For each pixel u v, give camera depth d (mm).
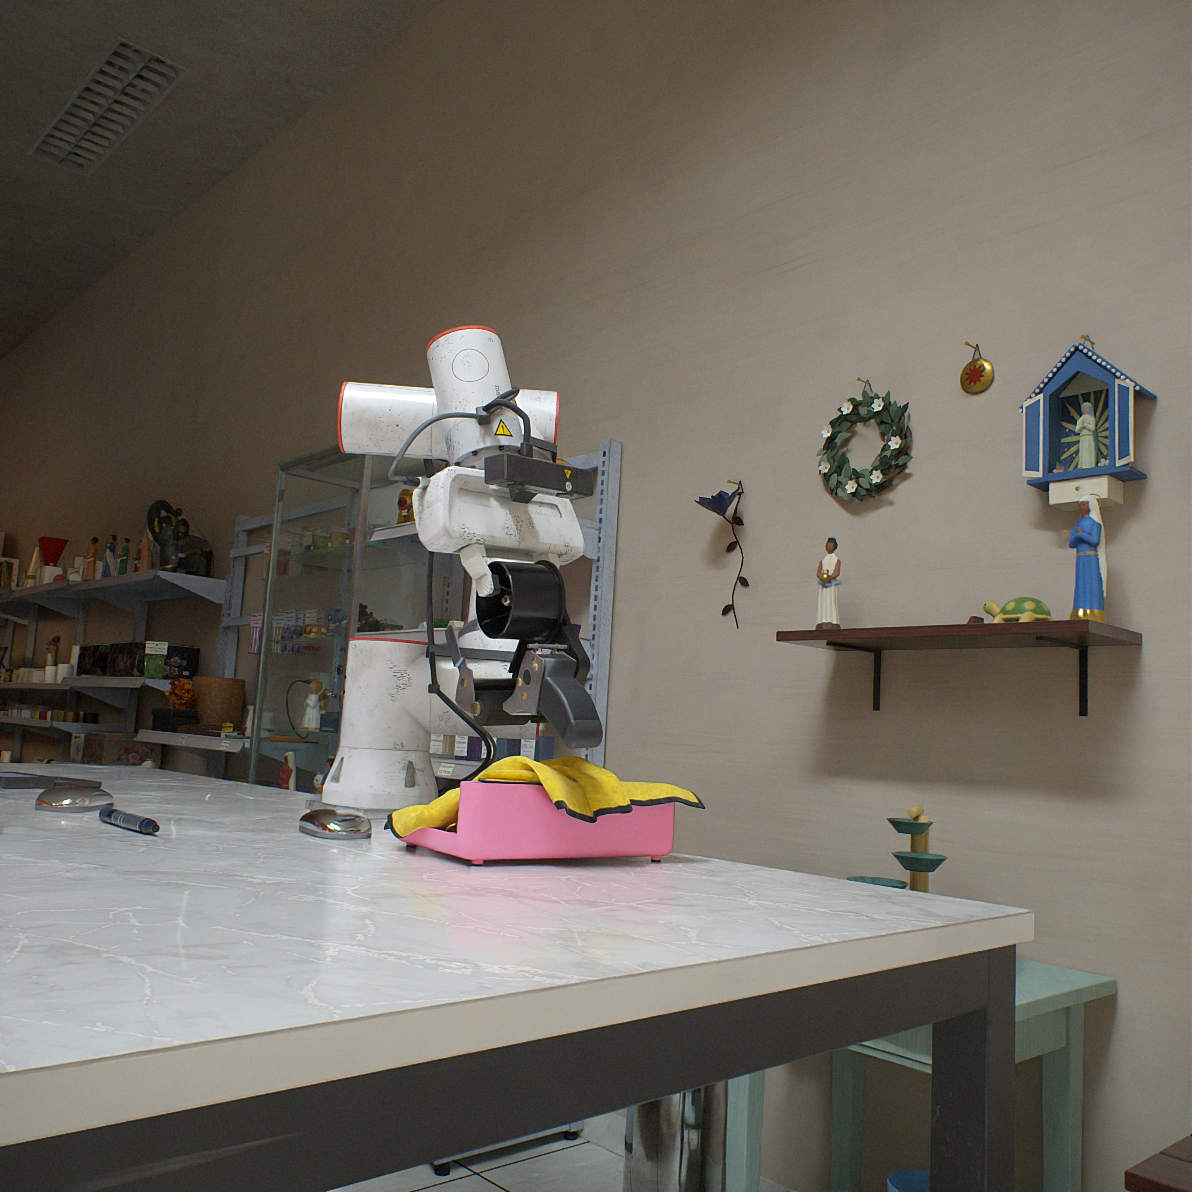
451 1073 476
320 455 3300
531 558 1111
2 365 8045
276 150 4736
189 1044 388
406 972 517
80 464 6280
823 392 2340
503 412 1081
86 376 6417
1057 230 1989
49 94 4532
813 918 751
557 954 579
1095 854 1797
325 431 4048
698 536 2560
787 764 2284
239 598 4373
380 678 1362
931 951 743
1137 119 1904
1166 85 1874
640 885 867
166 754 4778
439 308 3558
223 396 4822
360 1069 434
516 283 3250
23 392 7478
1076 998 1637
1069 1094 1688
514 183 3327
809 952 646
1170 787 1725
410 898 736
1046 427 1886
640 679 2642
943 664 2046
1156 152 1872
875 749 2132
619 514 2776
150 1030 400
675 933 662
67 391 6675
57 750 5917
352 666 1382
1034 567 1938
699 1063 588
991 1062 814
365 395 1180
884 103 2319
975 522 2035
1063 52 2025
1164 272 1836
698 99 2757
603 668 2702
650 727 2596
